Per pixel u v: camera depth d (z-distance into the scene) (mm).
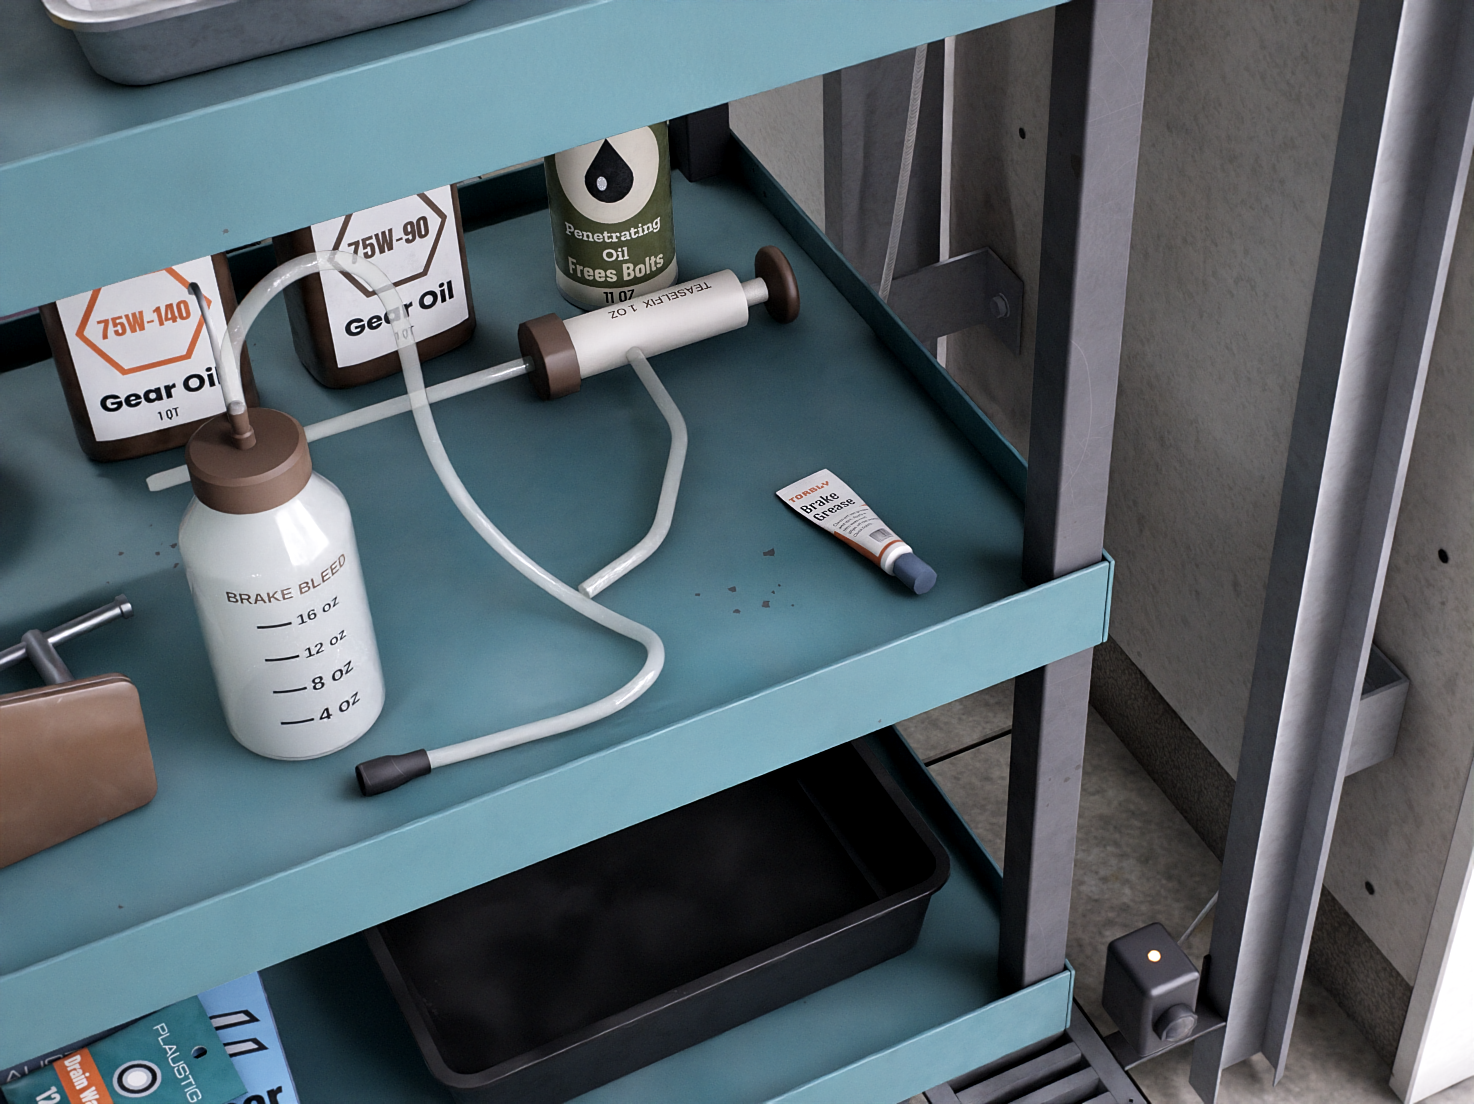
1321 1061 1460
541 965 1329
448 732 1049
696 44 802
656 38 794
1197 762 1559
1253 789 1237
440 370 1235
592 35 782
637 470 1172
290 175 764
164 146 738
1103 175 931
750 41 811
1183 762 1578
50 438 1207
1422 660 1251
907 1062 1270
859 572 1113
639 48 793
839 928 1256
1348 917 1441
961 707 1687
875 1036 1289
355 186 777
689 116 1321
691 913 1351
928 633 1053
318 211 777
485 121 784
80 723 991
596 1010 1305
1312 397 1062
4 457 1198
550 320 1192
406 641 1091
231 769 1038
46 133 771
